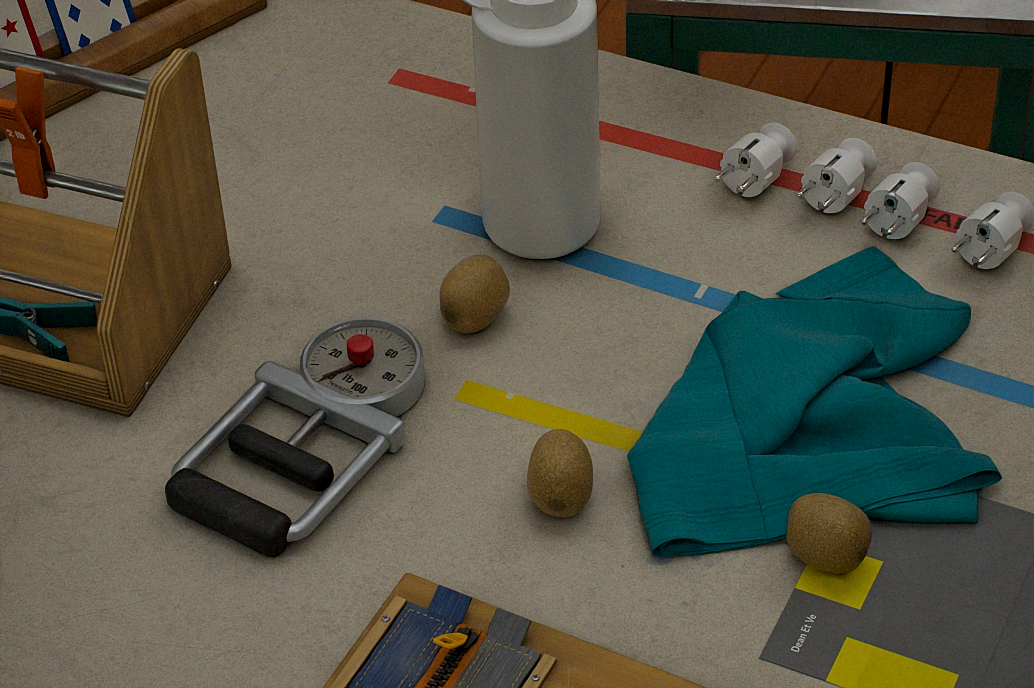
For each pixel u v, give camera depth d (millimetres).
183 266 1541
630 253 1611
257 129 1720
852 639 1369
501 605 1397
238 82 1760
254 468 1482
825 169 1609
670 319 1564
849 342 1499
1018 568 1402
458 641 1335
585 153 1554
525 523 1442
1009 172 1657
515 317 1571
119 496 1470
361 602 1403
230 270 1614
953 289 1575
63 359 1530
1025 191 1642
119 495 1470
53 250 1617
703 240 1618
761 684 1349
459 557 1425
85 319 1557
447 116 1723
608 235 1625
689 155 1682
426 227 1638
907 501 1429
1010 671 1349
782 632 1375
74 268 1603
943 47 1833
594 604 1395
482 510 1451
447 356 1547
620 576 1410
